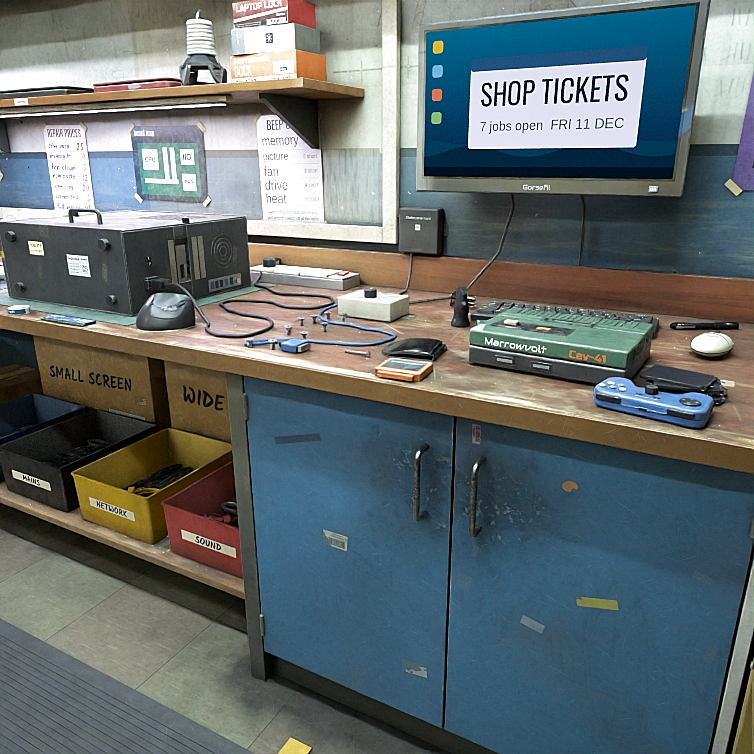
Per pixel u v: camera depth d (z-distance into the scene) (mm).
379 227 1665
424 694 1168
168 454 1986
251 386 1156
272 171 1795
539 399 908
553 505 935
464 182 1358
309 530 1190
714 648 879
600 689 985
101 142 2085
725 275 1335
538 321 1085
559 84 1215
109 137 2062
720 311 1337
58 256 1441
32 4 2058
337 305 1430
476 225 1561
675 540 862
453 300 1489
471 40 1269
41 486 1786
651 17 1115
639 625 923
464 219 1571
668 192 1180
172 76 1872
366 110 1613
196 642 1502
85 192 2183
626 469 867
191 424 1963
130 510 1615
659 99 1144
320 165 1717
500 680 1074
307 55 1489
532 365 998
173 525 1547
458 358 1095
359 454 1081
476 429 960
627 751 994
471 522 968
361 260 1716
